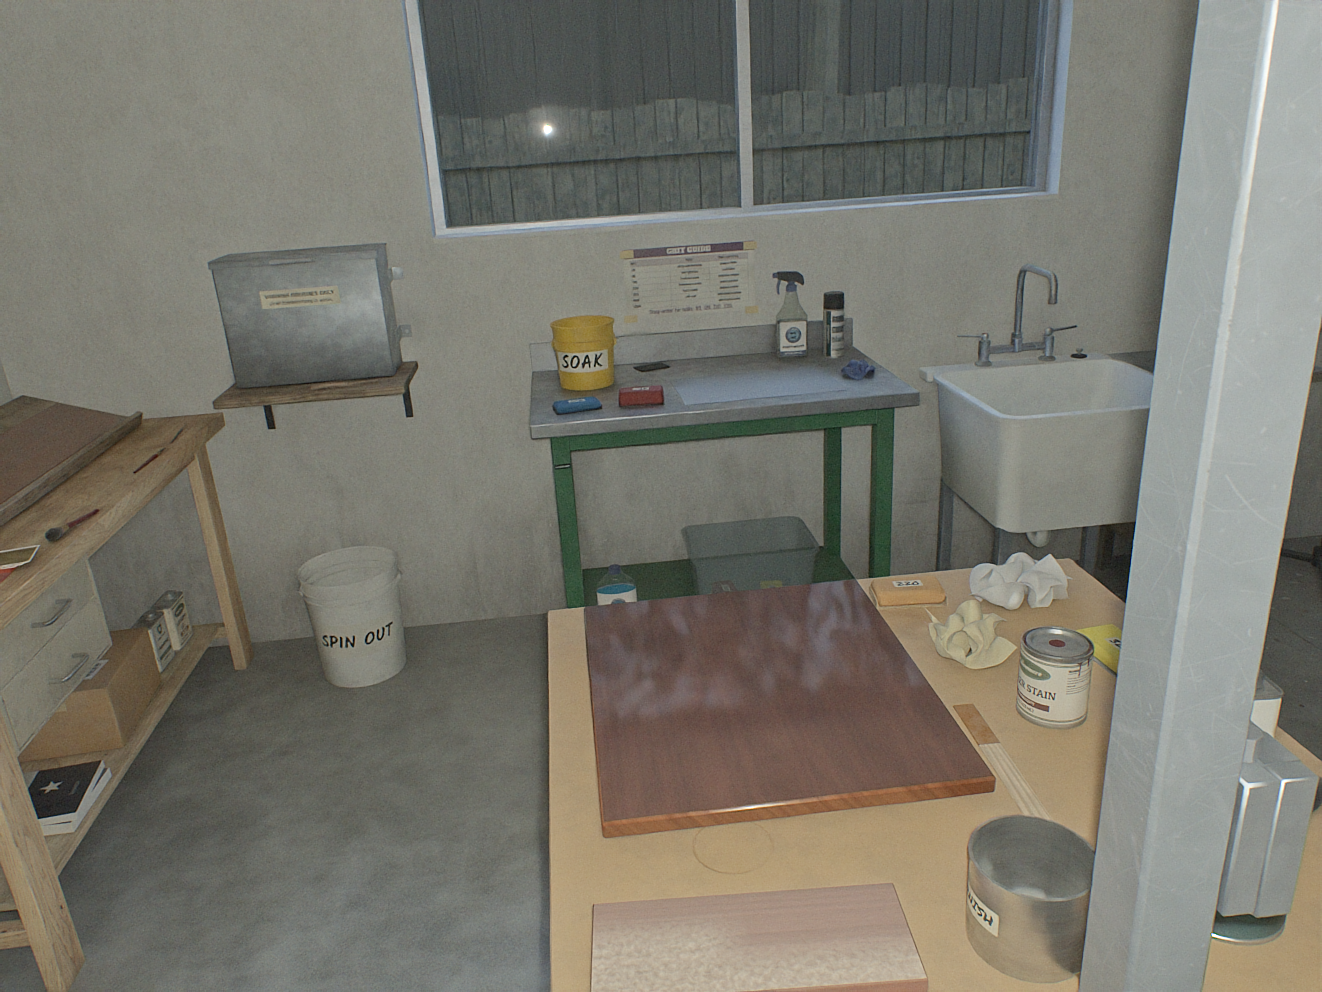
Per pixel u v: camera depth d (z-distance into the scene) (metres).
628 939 0.930
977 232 3.186
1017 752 1.192
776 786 1.094
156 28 2.752
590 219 3.135
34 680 2.014
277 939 2.126
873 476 2.826
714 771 1.126
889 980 0.868
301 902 2.226
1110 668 1.347
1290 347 0.536
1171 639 0.602
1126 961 0.690
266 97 2.840
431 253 3.035
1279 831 0.650
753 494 3.421
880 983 0.867
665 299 3.155
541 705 2.933
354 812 2.516
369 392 2.828
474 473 3.292
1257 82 0.488
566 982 0.911
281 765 2.727
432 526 3.342
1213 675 0.607
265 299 2.810
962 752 1.131
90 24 2.732
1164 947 0.682
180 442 2.787
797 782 1.098
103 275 2.960
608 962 0.906
